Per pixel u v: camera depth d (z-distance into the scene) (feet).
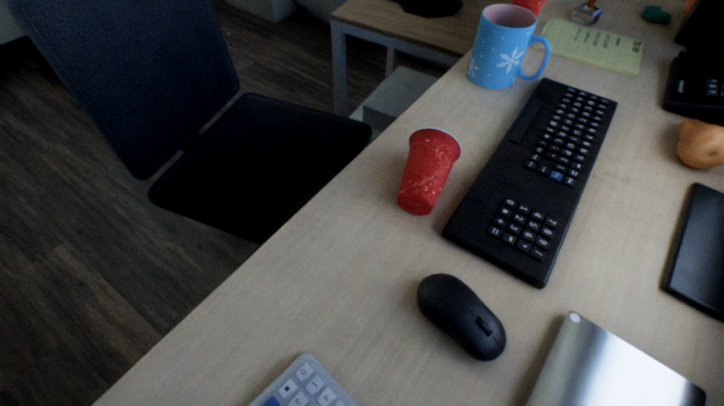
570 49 2.666
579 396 1.221
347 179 1.882
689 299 1.466
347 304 1.464
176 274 4.184
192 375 1.292
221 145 3.305
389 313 1.443
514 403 1.252
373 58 7.102
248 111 3.650
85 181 5.032
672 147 2.071
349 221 1.717
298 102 6.204
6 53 6.680
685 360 1.349
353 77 6.690
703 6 2.565
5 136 5.564
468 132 2.124
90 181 5.033
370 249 1.624
